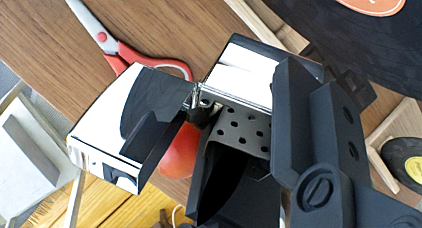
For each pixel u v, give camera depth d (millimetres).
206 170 101
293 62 99
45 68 366
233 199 99
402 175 462
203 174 99
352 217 60
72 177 1161
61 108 387
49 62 364
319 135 83
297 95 90
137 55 368
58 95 380
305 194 69
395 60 266
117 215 1434
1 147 971
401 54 252
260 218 103
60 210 1383
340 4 264
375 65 299
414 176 438
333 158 75
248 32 389
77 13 343
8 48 349
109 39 359
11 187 1028
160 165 367
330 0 270
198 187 97
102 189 1375
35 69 364
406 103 449
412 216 50
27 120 1058
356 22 268
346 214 59
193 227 93
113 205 1412
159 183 444
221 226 94
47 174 1055
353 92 436
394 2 209
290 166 73
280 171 74
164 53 383
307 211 68
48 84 373
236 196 101
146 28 369
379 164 458
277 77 96
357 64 324
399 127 460
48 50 359
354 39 292
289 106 85
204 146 107
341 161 74
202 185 97
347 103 94
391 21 229
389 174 470
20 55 355
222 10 375
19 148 984
